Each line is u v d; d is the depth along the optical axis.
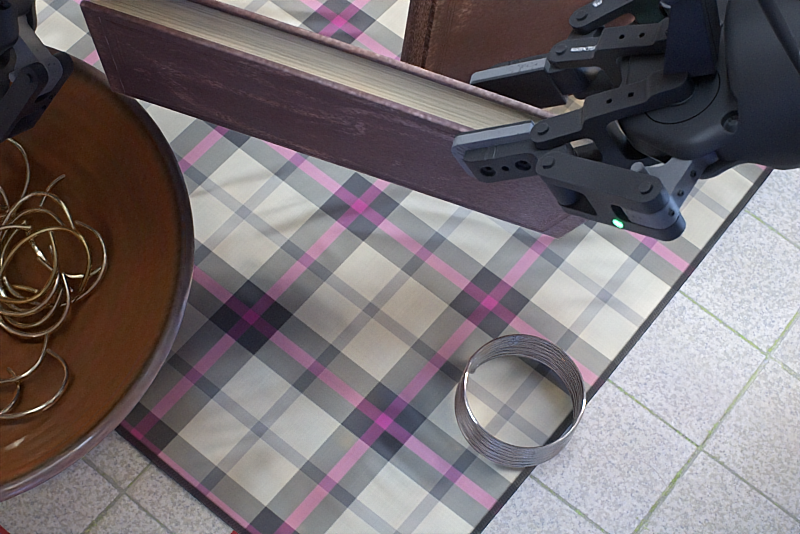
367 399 0.785
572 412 0.793
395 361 0.797
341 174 0.849
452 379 0.795
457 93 0.606
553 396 0.796
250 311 0.803
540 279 0.829
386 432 0.777
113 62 0.675
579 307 0.823
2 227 0.757
